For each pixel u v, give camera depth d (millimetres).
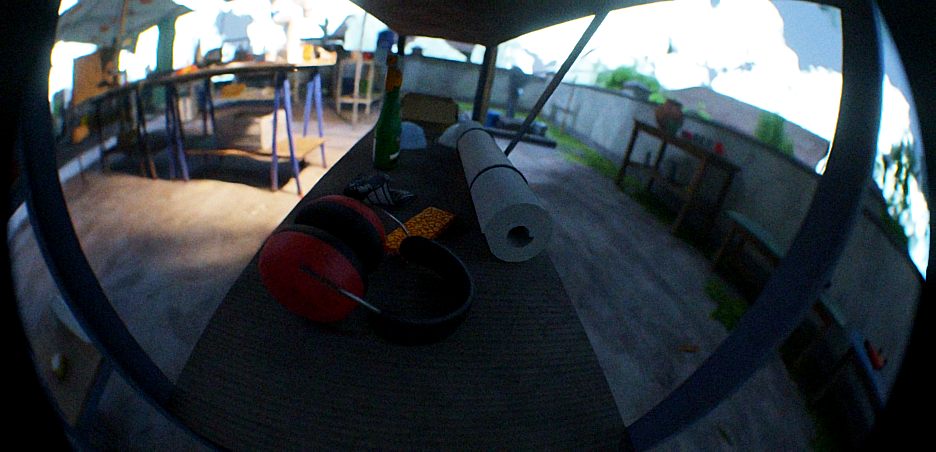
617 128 3716
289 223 333
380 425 154
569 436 162
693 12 9961
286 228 201
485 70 1065
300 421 138
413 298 270
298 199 1477
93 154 1341
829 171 52
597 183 2739
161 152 1724
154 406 72
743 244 1489
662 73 12314
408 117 837
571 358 231
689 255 1709
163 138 1437
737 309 1169
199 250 918
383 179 435
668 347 934
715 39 9835
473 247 366
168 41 1994
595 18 286
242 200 1344
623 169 2714
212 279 820
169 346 506
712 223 1933
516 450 151
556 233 1653
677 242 1867
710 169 2082
